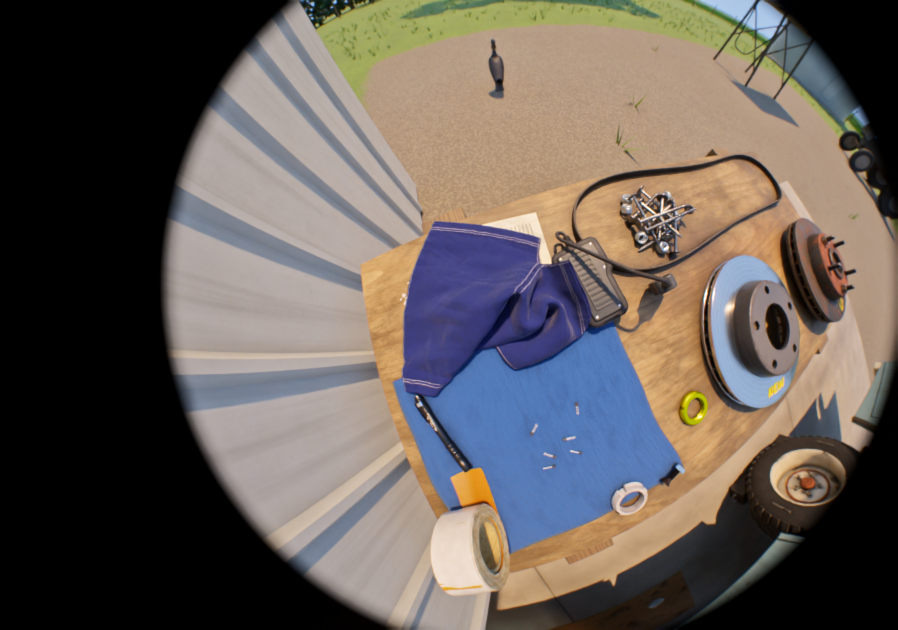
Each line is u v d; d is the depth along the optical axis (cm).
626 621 44.3
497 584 11.6
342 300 36.4
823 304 25.6
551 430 25.1
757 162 42.0
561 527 20.5
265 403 14.2
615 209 34.9
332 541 11.5
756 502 51.6
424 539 24.1
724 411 25.3
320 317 29.1
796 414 83.0
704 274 32.0
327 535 11.6
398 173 94.6
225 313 12.5
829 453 41.2
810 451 51.5
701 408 25.4
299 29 21.9
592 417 25.6
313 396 21.8
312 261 29.9
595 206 35.0
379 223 63.0
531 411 25.8
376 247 57.2
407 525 23.4
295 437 16.0
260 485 8.6
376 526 18.5
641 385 26.8
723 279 28.8
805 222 31.8
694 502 72.6
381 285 30.2
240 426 9.9
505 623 46.6
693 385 26.7
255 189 18.7
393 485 26.9
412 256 31.7
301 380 20.9
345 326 34.9
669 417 25.4
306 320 25.7
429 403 25.5
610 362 27.7
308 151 32.2
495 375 27.0
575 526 20.6
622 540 68.1
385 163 76.8
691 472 22.6
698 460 23.1
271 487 9.6
